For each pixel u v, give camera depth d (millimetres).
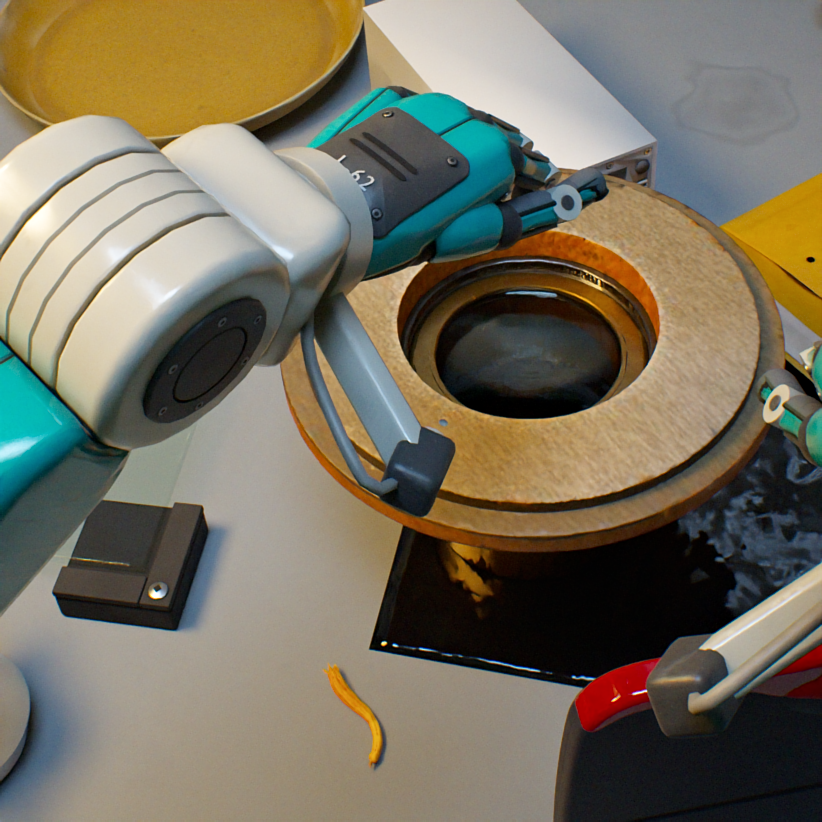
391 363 582
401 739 594
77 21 985
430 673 615
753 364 566
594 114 753
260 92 909
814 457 352
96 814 582
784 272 755
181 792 585
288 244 349
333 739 597
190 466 706
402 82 822
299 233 351
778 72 890
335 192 375
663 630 620
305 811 575
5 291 320
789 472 673
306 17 965
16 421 315
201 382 329
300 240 350
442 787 578
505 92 773
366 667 619
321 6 973
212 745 599
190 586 654
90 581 639
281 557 663
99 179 321
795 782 484
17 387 320
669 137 854
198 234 316
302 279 349
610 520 526
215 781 588
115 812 582
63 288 311
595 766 453
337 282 378
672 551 648
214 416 728
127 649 635
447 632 628
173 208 320
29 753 604
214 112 898
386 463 363
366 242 382
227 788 585
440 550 659
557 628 625
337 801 577
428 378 603
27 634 645
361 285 616
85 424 322
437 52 804
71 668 631
